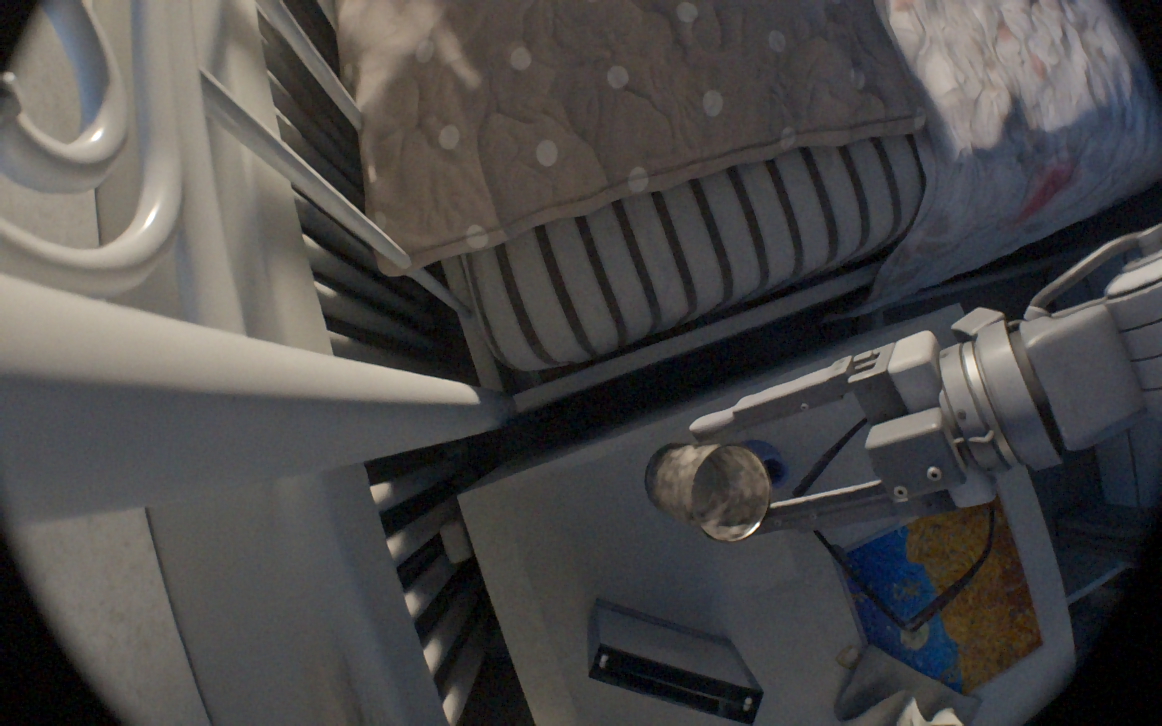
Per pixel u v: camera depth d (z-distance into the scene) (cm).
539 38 35.0
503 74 35.4
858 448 44.4
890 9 46.7
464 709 59.1
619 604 42.3
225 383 10.1
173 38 14.5
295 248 26.1
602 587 42.5
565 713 40.6
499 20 35.2
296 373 13.2
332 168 60.5
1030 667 40.2
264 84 28.6
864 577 42.0
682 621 41.9
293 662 19.9
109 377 7.2
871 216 45.9
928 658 40.6
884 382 24.9
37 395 5.8
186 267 13.0
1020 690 39.8
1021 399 20.3
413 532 47.2
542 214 38.6
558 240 43.9
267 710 19.5
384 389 19.1
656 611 42.1
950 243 49.4
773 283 48.1
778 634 41.6
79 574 16.2
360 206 69.6
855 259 56.8
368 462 53.7
